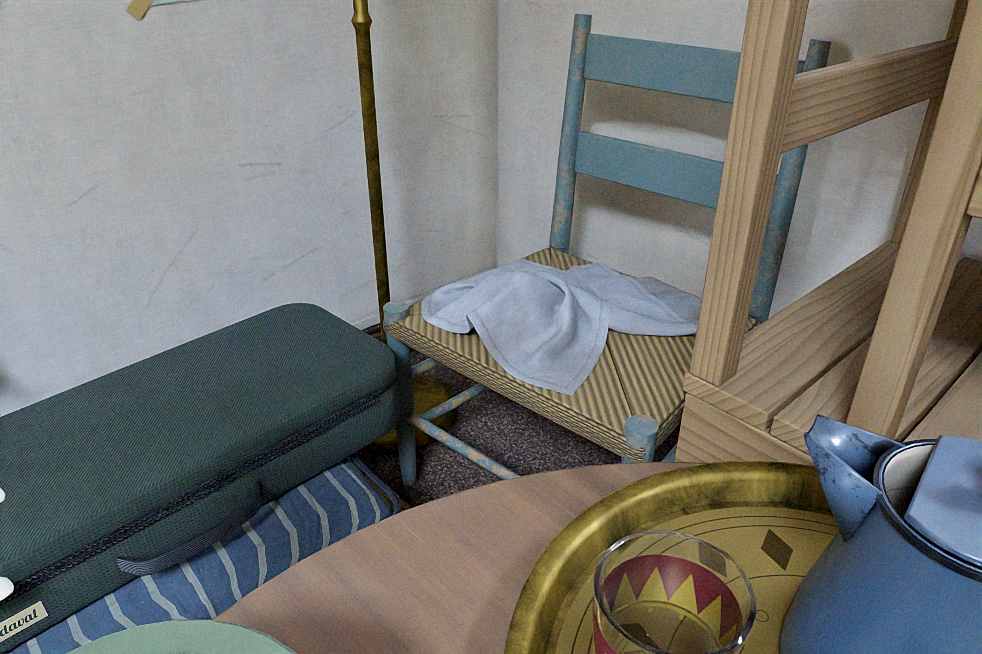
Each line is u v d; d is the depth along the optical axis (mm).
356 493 792
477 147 1324
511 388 799
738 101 462
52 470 669
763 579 353
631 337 878
